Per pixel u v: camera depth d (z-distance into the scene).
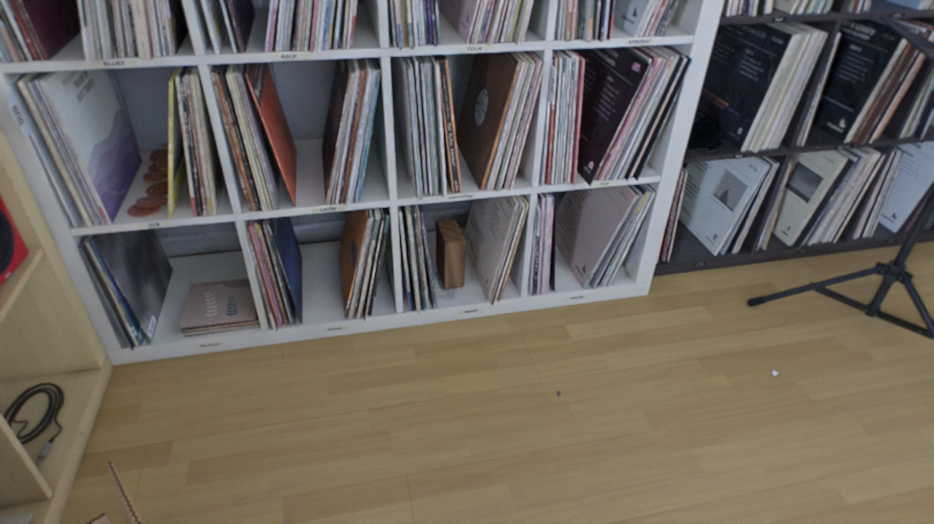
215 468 1.259
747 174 1.782
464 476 1.258
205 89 1.166
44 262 1.231
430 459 1.290
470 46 1.231
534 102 1.326
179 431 1.334
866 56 1.660
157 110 1.626
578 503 1.213
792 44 1.501
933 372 1.542
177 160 1.305
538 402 1.428
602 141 1.450
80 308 1.344
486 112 1.443
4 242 1.107
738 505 1.218
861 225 1.960
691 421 1.392
